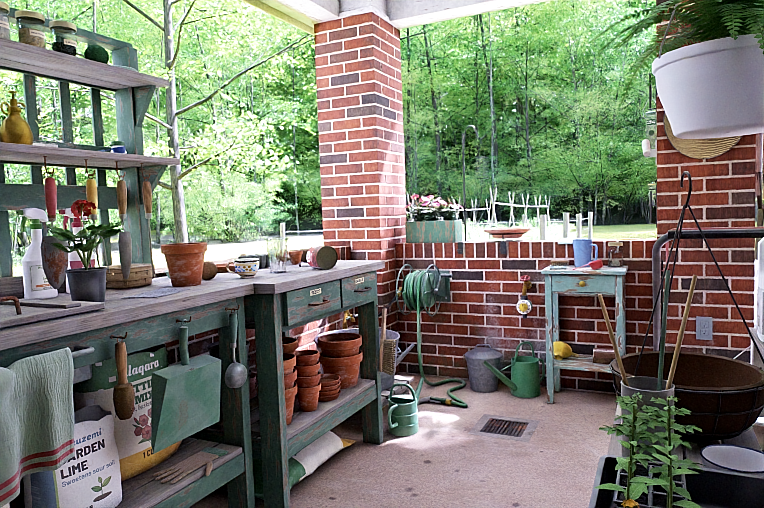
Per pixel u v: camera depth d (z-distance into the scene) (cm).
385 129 365.5
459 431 279.3
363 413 269.0
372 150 355.6
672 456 68.7
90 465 148.5
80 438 147.0
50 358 123.4
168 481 169.3
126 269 185.2
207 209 2844.0
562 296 333.4
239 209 2978.5
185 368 163.0
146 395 177.6
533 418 292.8
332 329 346.9
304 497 219.6
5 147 148.5
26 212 167.5
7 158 164.9
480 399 325.0
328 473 239.2
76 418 156.6
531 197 3758.6
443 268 364.0
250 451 195.3
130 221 207.8
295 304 201.8
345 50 358.3
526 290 333.0
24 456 120.6
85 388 164.9
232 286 185.9
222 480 183.5
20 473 119.4
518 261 342.9
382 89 361.0
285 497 199.1
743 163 271.2
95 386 165.5
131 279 189.9
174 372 159.2
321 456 241.4
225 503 217.2
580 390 333.5
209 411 173.7
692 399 105.7
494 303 351.7
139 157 186.9
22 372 118.0
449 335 366.2
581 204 3554.4
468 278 357.4
